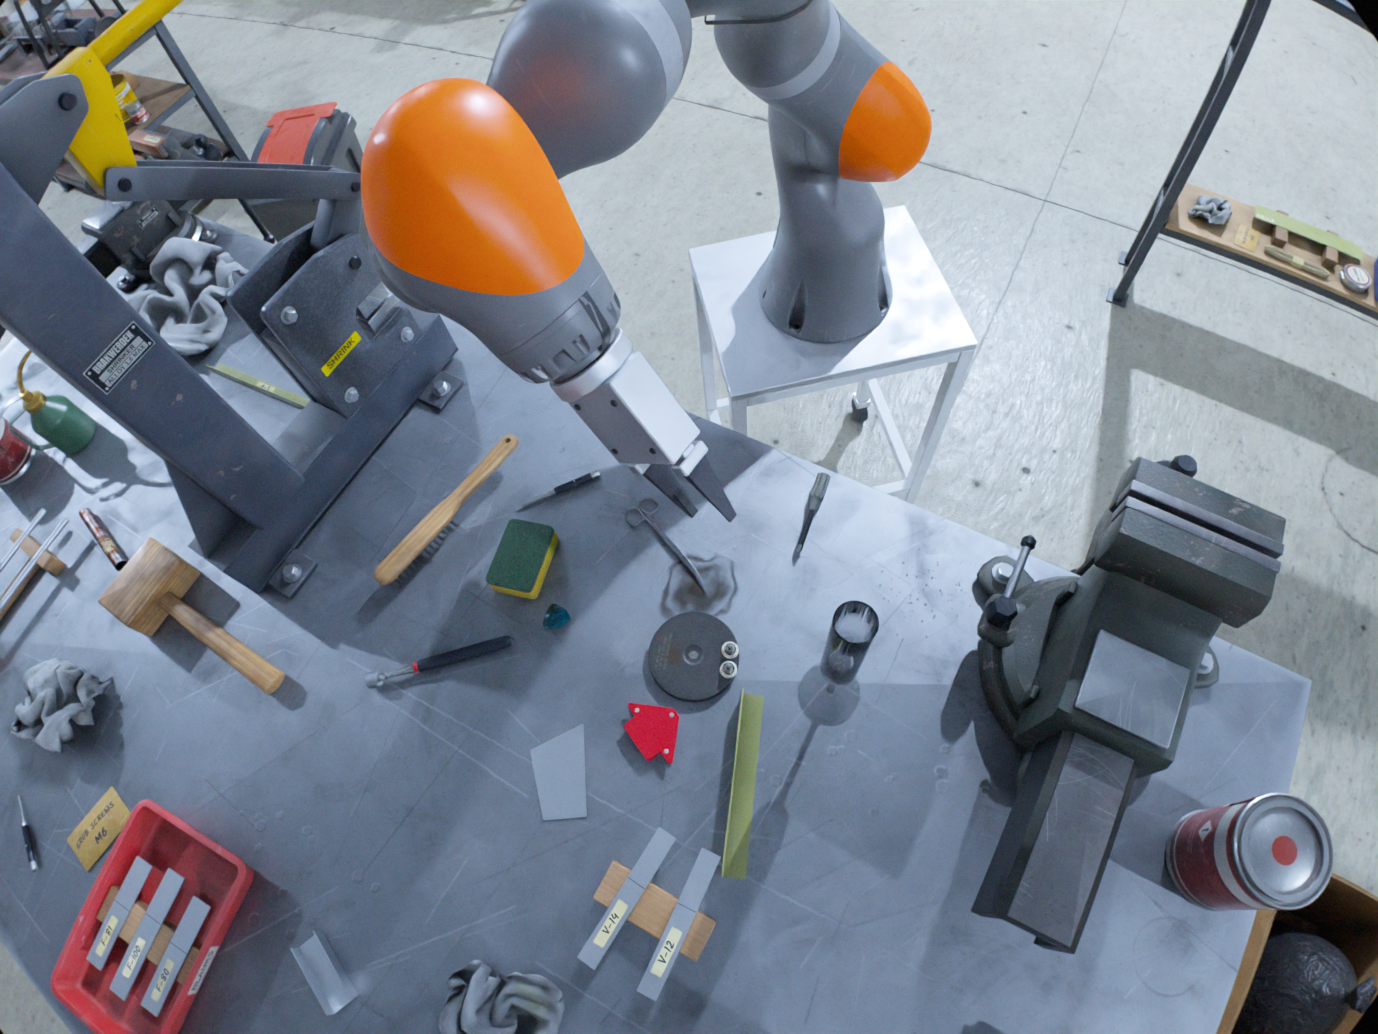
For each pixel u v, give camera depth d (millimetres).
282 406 1129
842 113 859
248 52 3430
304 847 815
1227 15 2830
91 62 542
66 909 797
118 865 794
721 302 1326
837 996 698
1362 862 1355
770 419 2040
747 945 729
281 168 798
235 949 766
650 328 2239
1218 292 2098
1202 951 671
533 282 474
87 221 1217
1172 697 621
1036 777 664
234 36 3553
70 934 745
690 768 817
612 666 881
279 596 972
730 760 817
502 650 905
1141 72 2641
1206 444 1866
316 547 1002
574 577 941
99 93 562
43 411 1068
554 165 577
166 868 811
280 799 844
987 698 813
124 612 920
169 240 1220
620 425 569
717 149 2606
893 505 942
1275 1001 1031
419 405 1099
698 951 711
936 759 794
